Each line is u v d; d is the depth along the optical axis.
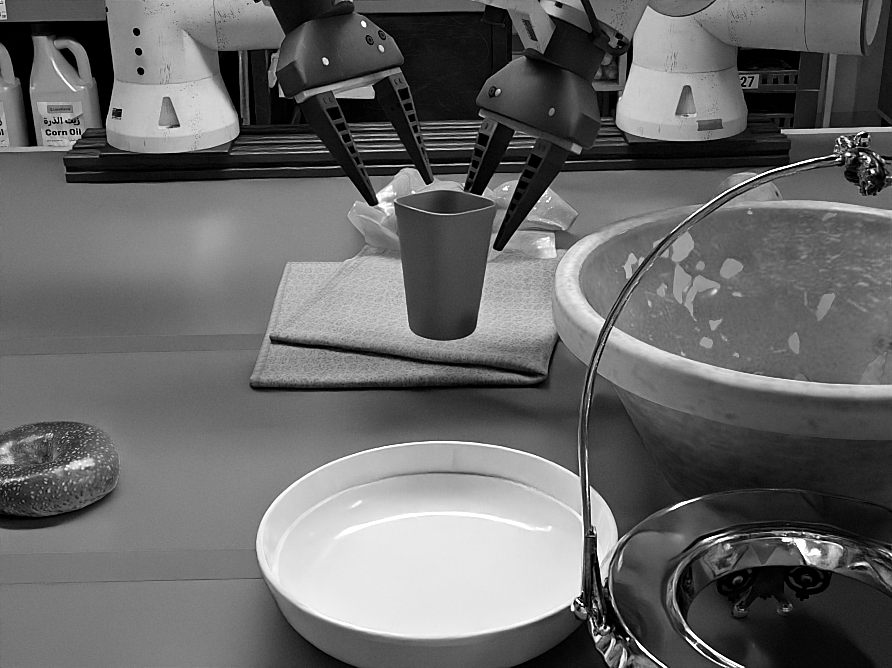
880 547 0.682
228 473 0.884
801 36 1.384
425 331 0.958
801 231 0.962
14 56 2.660
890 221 0.938
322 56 0.922
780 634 0.718
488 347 1.025
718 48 1.440
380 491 0.816
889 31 4.552
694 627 0.724
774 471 0.759
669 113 1.454
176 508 0.845
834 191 1.405
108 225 1.344
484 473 0.822
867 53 1.395
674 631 0.619
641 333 0.912
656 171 1.480
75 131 2.347
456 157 1.474
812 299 0.955
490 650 0.654
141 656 0.709
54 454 0.867
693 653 0.603
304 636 0.688
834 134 1.603
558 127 0.916
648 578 0.656
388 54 0.983
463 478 0.822
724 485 0.792
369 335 1.047
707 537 0.692
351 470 0.809
